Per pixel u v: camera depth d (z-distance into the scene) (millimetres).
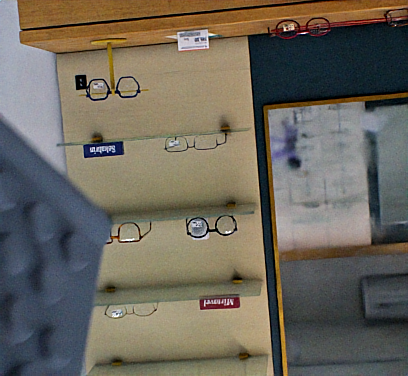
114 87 2349
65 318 73
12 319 67
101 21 2243
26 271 71
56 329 71
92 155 2476
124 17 2236
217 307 2472
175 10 2222
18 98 2649
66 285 74
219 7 2211
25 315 68
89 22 2246
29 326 68
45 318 71
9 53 2639
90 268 78
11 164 73
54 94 2638
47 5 2252
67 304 74
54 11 2252
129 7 2233
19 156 73
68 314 74
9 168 72
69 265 75
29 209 73
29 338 69
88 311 76
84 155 2480
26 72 2640
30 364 69
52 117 2645
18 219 72
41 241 73
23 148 73
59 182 76
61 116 2642
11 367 67
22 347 68
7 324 67
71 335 73
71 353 72
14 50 2637
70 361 72
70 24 2251
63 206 76
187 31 2264
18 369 67
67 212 77
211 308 2476
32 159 74
